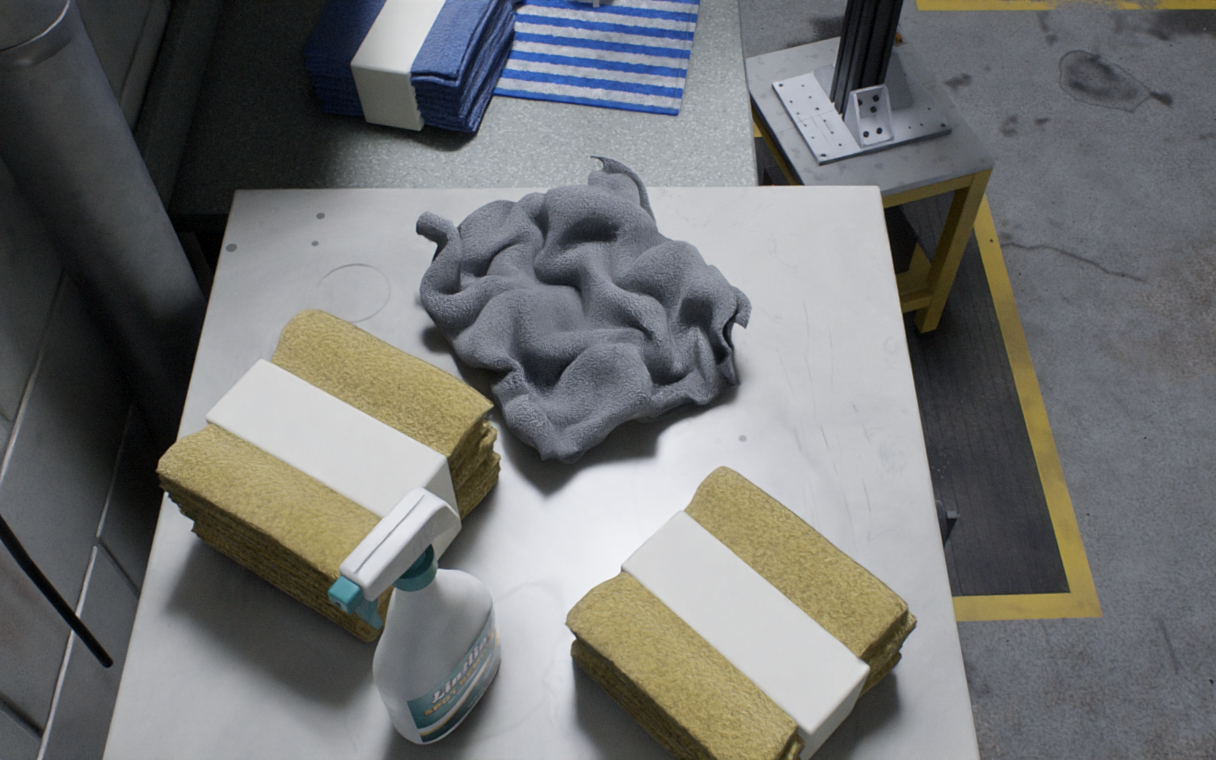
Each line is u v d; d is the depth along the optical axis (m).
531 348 1.089
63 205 1.009
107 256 1.065
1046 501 2.172
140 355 1.183
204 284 1.551
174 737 0.939
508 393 1.074
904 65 2.102
